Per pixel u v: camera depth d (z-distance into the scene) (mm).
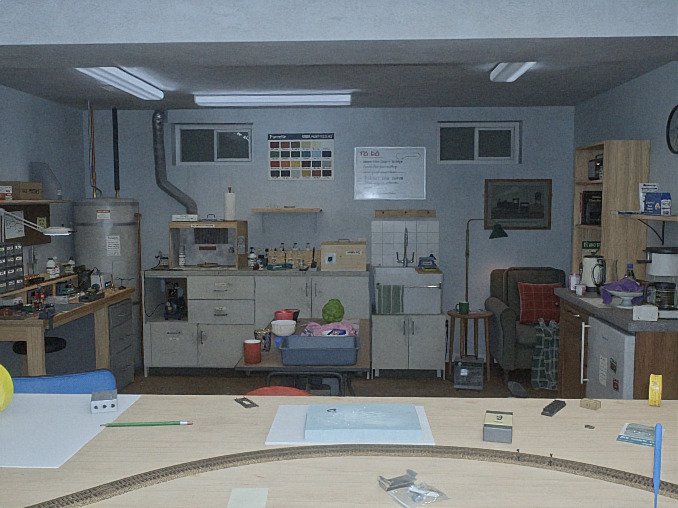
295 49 2633
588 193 4726
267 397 1451
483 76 4403
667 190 3997
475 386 5113
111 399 1346
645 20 2429
